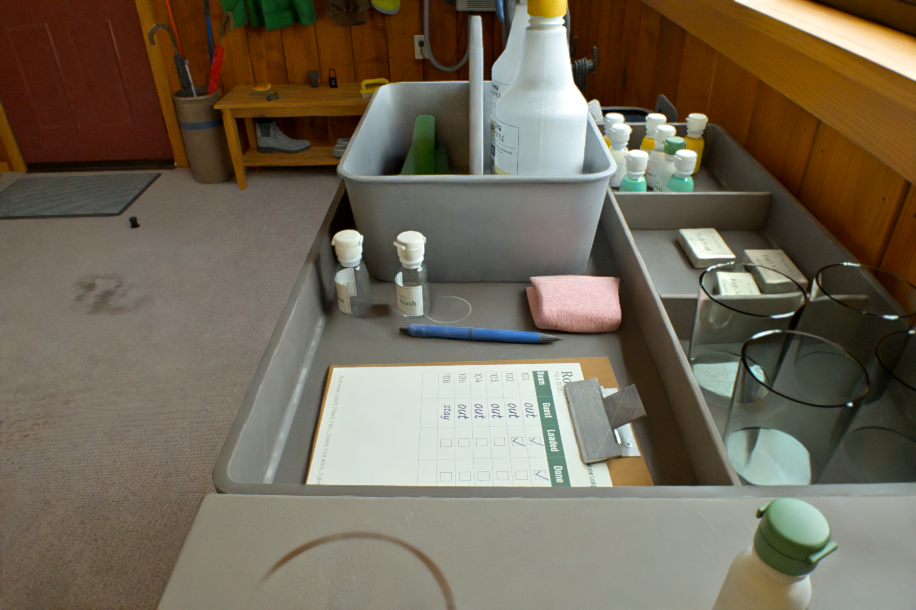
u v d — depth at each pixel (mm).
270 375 435
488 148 854
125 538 1487
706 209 698
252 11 2955
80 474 1656
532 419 460
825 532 212
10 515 1541
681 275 630
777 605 223
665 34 1264
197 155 3211
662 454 433
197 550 300
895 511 310
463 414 466
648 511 315
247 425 390
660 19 1295
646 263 651
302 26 3109
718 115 992
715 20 962
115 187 3296
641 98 1455
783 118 778
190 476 1650
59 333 2203
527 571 289
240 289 2427
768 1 854
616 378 501
